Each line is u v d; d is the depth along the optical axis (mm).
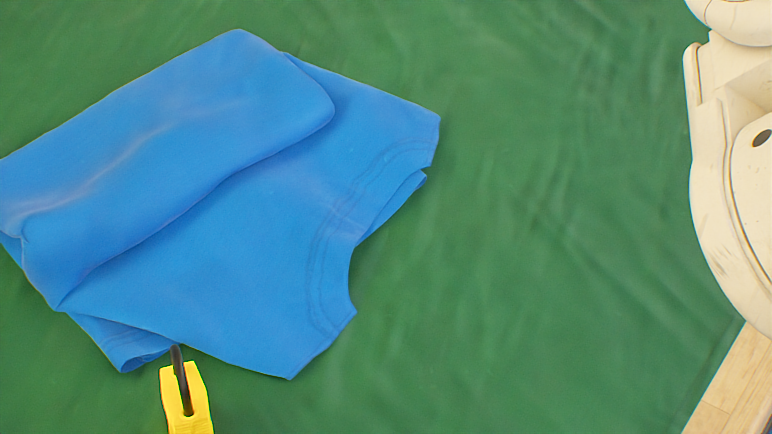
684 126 913
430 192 882
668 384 804
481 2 976
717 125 521
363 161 882
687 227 867
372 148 884
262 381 805
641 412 794
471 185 885
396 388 802
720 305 834
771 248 494
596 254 855
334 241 841
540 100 925
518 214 873
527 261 852
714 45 540
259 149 866
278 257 843
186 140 852
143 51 950
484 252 856
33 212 814
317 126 887
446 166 894
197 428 745
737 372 809
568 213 873
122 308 815
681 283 843
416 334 823
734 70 528
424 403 797
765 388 804
